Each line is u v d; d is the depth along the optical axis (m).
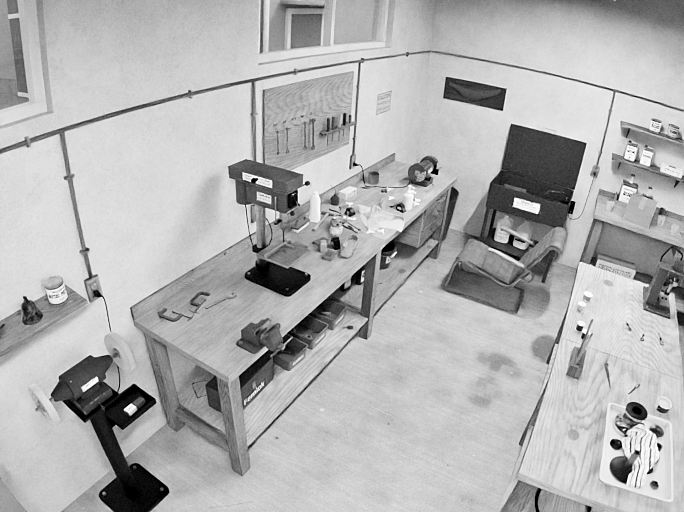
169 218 2.396
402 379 3.371
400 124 4.660
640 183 4.174
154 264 2.398
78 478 2.246
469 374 3.443
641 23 3.537
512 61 4.359
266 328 2.263
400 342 3.727
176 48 2.051
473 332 3.880
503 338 3.827
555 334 3.896
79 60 1.633
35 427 1.921
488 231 5.173
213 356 2.179
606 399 2.036
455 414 3.096
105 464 2.426
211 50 2.249
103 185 1.960
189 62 2.154
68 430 2.122
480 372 3.465
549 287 4.547
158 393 2.712
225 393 2.216
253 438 2.574
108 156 1.934
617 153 4.186
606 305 2.732
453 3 4.389
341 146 3.721
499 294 4.393
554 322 4.046
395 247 4.188
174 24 1.984
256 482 2.549
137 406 2.163
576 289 2.875
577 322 2.569
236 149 2.688
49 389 1.964
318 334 3.248
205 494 2.437
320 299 2.659
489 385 3.347
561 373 2.197
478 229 5.358
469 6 4.322
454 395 3.251
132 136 2.016
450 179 4.406
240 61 2.461
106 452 2.079
